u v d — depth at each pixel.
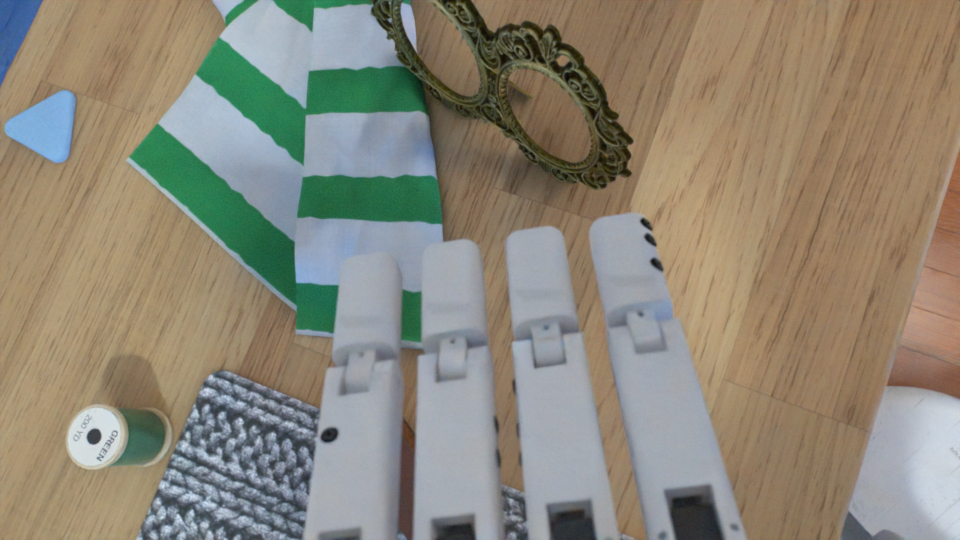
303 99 0.438
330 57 0.438
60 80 0.477
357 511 0.143
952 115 0.394
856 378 0.377
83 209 0.457
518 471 0.391
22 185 0.466
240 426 0.415
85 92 0.473
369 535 0.139
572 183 0.408
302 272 0.414
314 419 0.410
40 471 0.429
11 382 0.442
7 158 0.471
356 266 0.189
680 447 0.141
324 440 0.155
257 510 0.405
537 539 0.133
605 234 0.182
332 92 0.432
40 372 0.441
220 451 0.414
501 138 0.427
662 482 0.136
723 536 0.130
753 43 0.417
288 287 0.428
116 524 0.417
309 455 0.406
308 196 0.418
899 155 0.394
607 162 0.362
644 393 0.150
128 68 0.471
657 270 0.174
